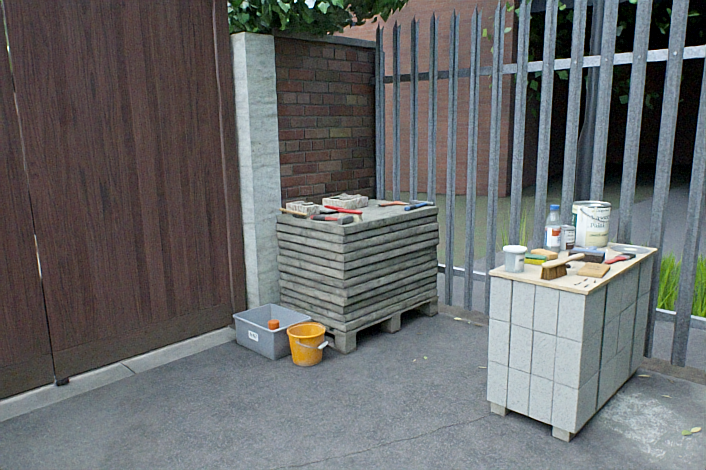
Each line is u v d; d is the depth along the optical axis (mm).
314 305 3196
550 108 2964
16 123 2429
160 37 2854
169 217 3028
